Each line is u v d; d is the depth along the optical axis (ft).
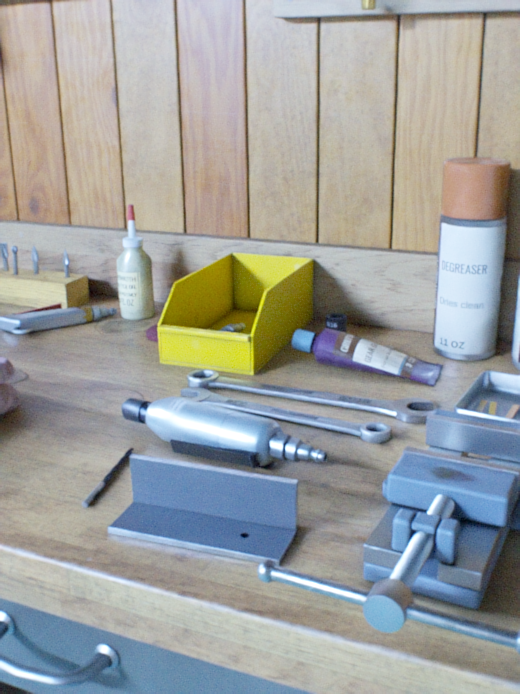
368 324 3.095
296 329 2.994
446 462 1.721
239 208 3.239
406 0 2.674
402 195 2.956
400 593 1.314
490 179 2.520
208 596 1.550
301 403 2.415
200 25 3.063
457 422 1.901
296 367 2.697
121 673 1.941
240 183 3.203
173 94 3.199
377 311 3.063
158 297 3.447
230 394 2.489
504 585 1.564
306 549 1.695
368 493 1.909
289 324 2.913
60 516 1.833
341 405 2.368
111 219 3.505
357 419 2.301
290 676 1.503
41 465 2.068
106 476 1.982
